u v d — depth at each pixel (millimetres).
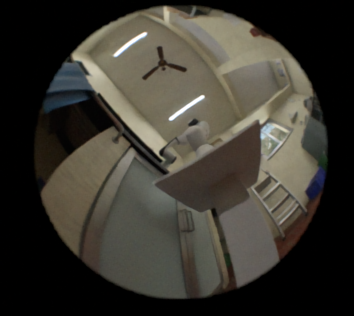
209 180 237
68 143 256
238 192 183
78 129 262
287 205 404
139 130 1622
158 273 63
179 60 1485
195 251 213
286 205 420
